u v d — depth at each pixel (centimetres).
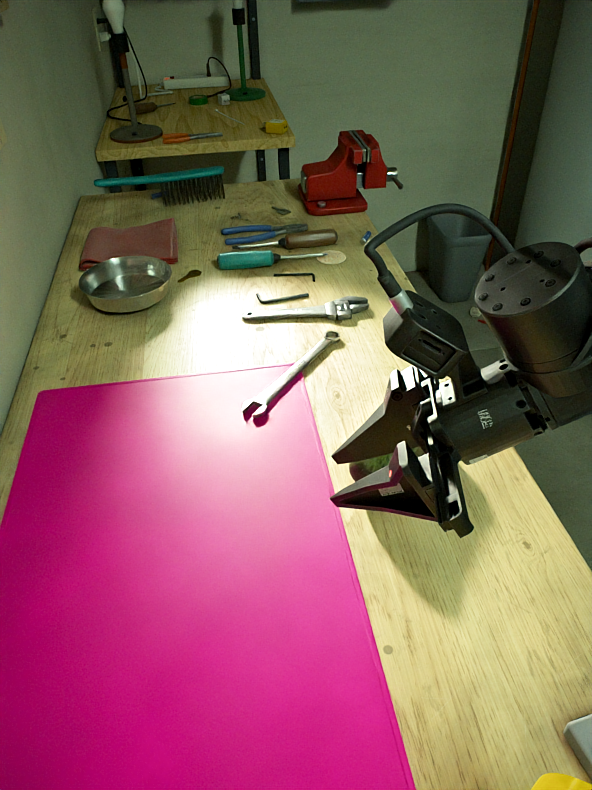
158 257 110.7
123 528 63.7
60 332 94.3
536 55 244.6
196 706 49.2
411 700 49.5
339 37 229.6
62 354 89.6
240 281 105.8
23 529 63.9
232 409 78.4
